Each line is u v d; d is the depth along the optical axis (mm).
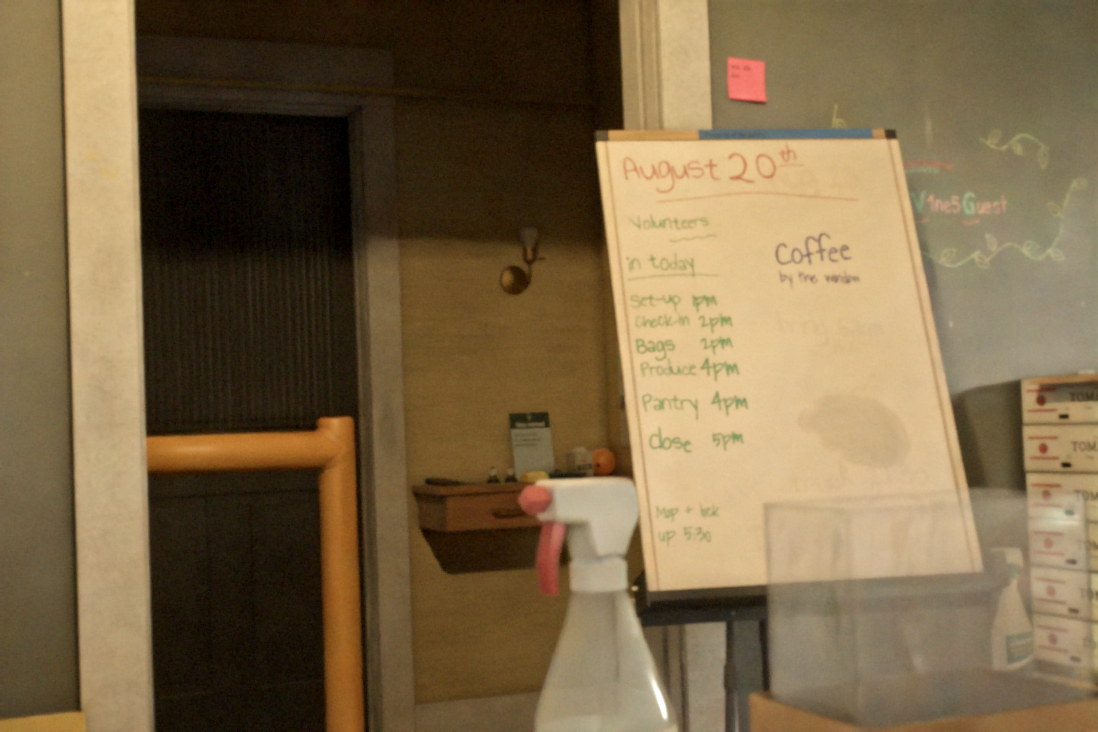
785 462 2603
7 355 2386
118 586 2414
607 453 4940
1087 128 3255
